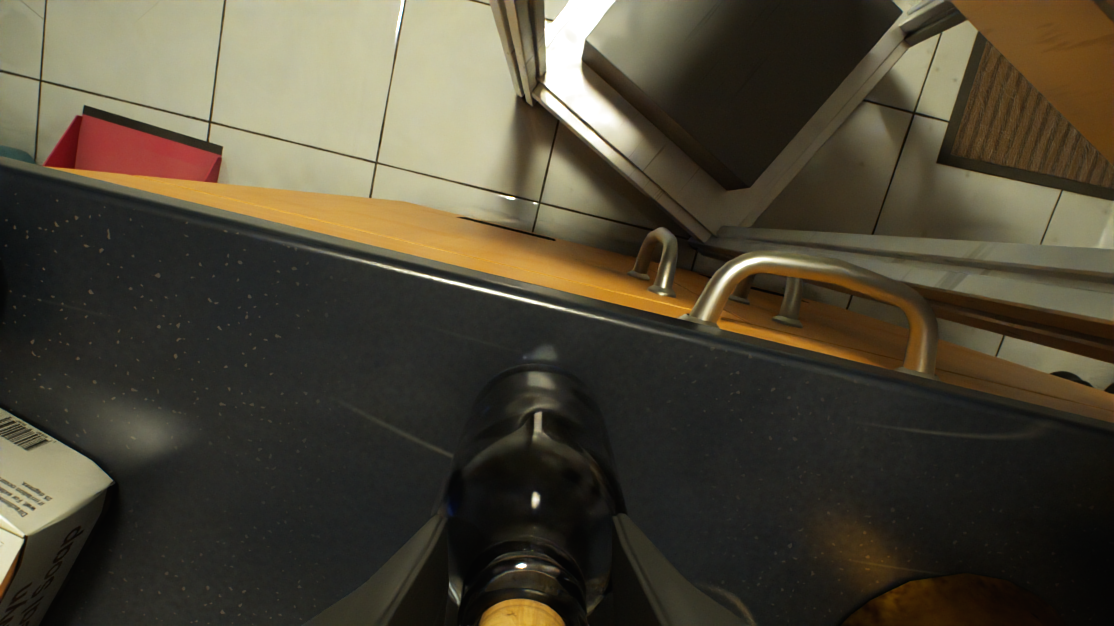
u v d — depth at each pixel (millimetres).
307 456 179
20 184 164
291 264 168
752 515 181
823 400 174
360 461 179
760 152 779
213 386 175
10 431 170
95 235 167
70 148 1013
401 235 372
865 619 183
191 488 181
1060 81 164
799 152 875
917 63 989
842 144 1015
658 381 173
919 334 271
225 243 167
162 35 994
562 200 1038
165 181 350
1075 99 166
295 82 1006
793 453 177
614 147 878
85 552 186
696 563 184
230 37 994
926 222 1038
